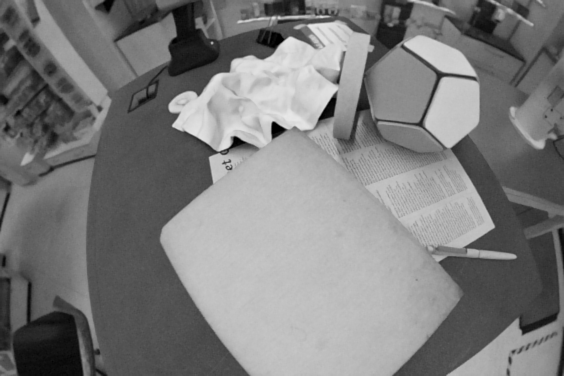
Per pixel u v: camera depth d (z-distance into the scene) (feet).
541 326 3.097
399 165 0.756
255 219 0.580
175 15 0.706
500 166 0.931
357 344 0.472
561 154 0.993
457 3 3.725
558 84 0.569
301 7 4.831
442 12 4.266
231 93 0.696
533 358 2.851
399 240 0.553
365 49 0.448
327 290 0.518
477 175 0.746
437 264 0.530
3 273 2.324
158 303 0.611
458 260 0.640
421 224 0.682
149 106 0.933
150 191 0.750
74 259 3.899
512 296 0.582
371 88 0.600
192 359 0.554
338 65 0.747
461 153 0.781
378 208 0.584
